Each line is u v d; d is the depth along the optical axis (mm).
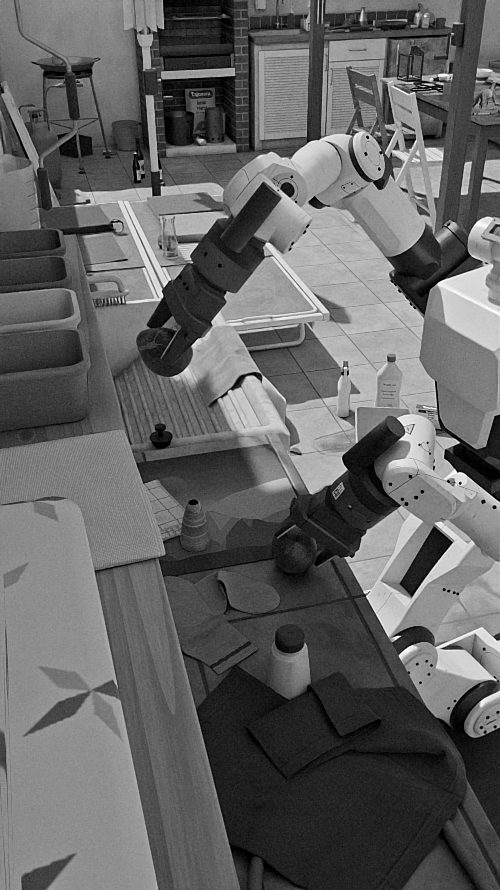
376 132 5896
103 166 7007
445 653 1847
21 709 391
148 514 702
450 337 1363
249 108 7425
